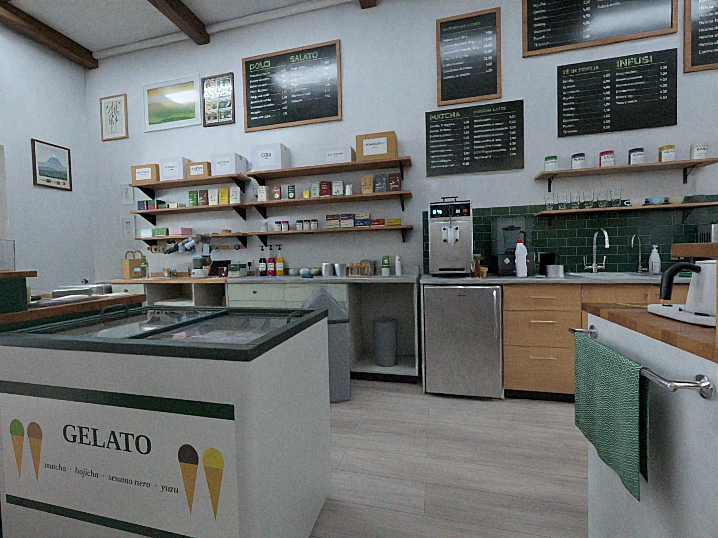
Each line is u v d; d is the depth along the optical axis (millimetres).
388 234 3044
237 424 821
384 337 2701
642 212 2537
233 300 2941
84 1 3040
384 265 2881
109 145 3837
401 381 2640
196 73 3474
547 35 2641
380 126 3025
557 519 1264
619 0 2510
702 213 2442
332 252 3189
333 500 1391
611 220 2591
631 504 877
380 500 1385
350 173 3114
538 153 2704
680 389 693
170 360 866
